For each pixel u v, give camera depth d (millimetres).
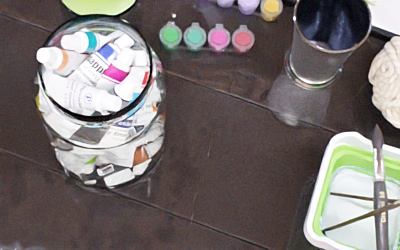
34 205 882
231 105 928
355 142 838
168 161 904
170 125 918
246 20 965
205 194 893
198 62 945
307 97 935
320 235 821
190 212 885
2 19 954
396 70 850
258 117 925
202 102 928
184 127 918
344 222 833
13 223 875
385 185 808
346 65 950
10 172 893
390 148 831
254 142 914
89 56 777
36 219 877
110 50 754
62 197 886
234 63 946
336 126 924
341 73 946
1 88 926
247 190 896
